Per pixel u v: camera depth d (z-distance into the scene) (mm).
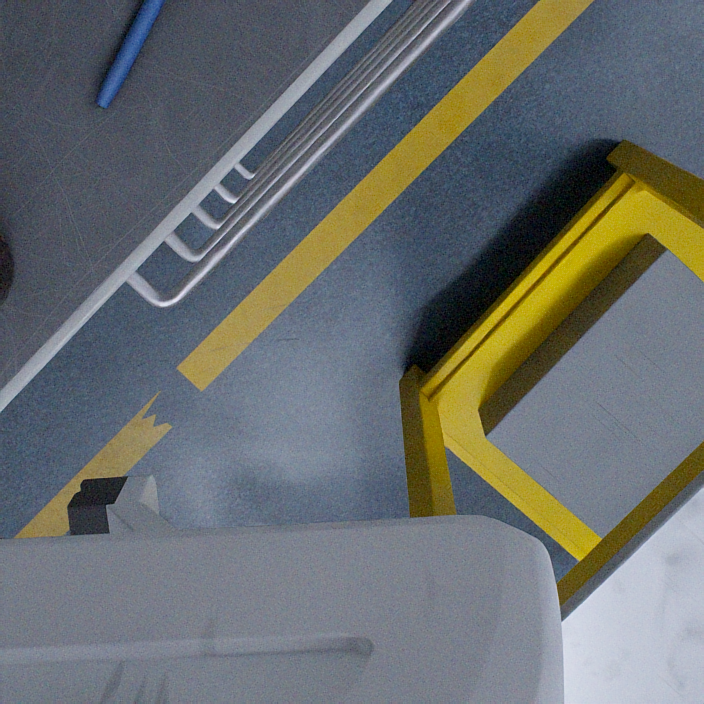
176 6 601
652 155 1367
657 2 1499
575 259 1444
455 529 184
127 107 616
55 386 1669
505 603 160
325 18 601
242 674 153
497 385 1494
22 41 608
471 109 1542
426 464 1270
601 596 788
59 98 616
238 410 1673
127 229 635
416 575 170
